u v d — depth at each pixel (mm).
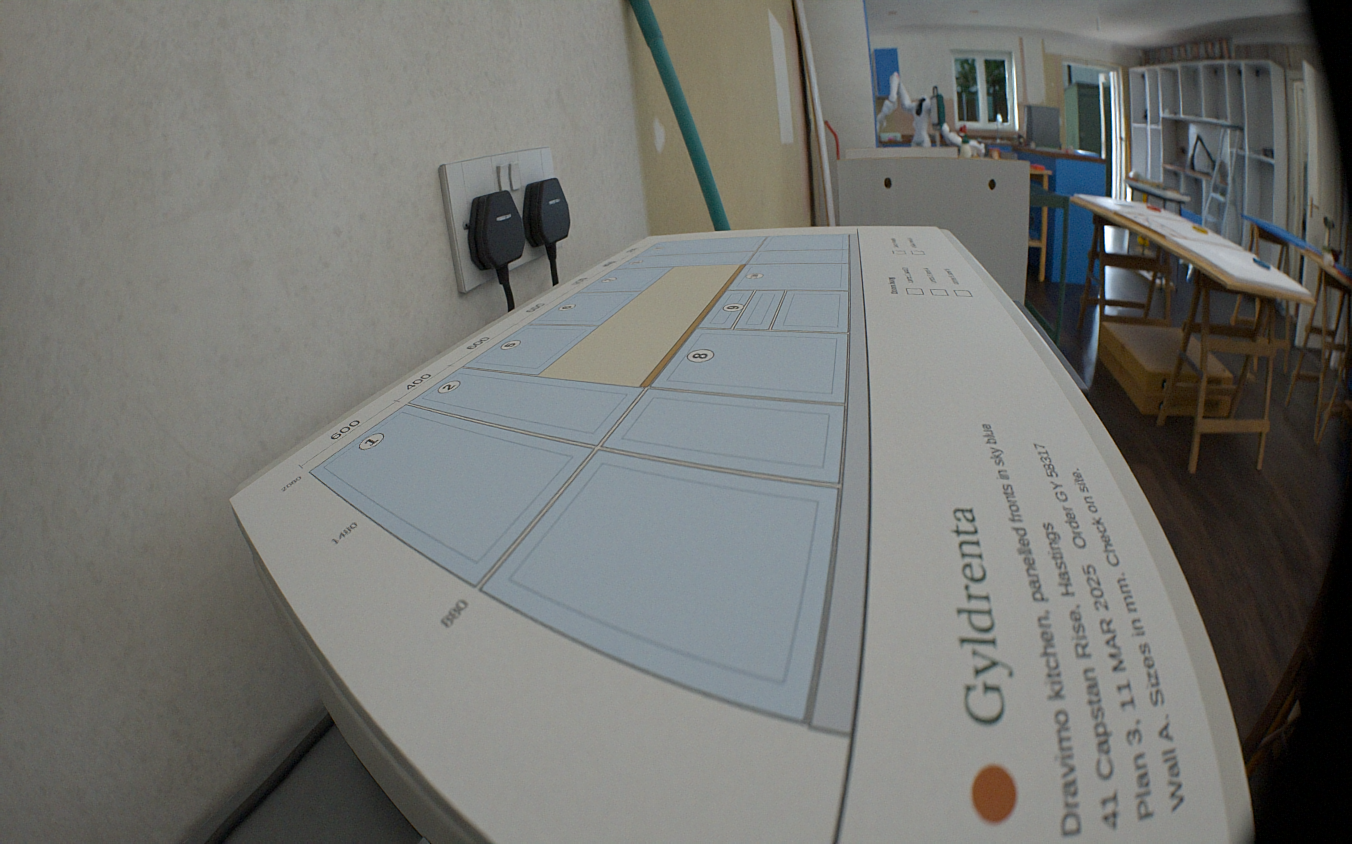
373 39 269
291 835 144
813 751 51
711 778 53
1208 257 583
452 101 340
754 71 1357
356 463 153
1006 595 58
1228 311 1135
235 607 193
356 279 276
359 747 131
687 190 803
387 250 297
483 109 371
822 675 61
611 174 566
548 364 206
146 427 152
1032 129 3006
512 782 56
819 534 88
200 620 171
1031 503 71
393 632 84
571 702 68
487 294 388
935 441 102
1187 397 879
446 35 327
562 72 468
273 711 205
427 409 186
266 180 214
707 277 287
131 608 132
